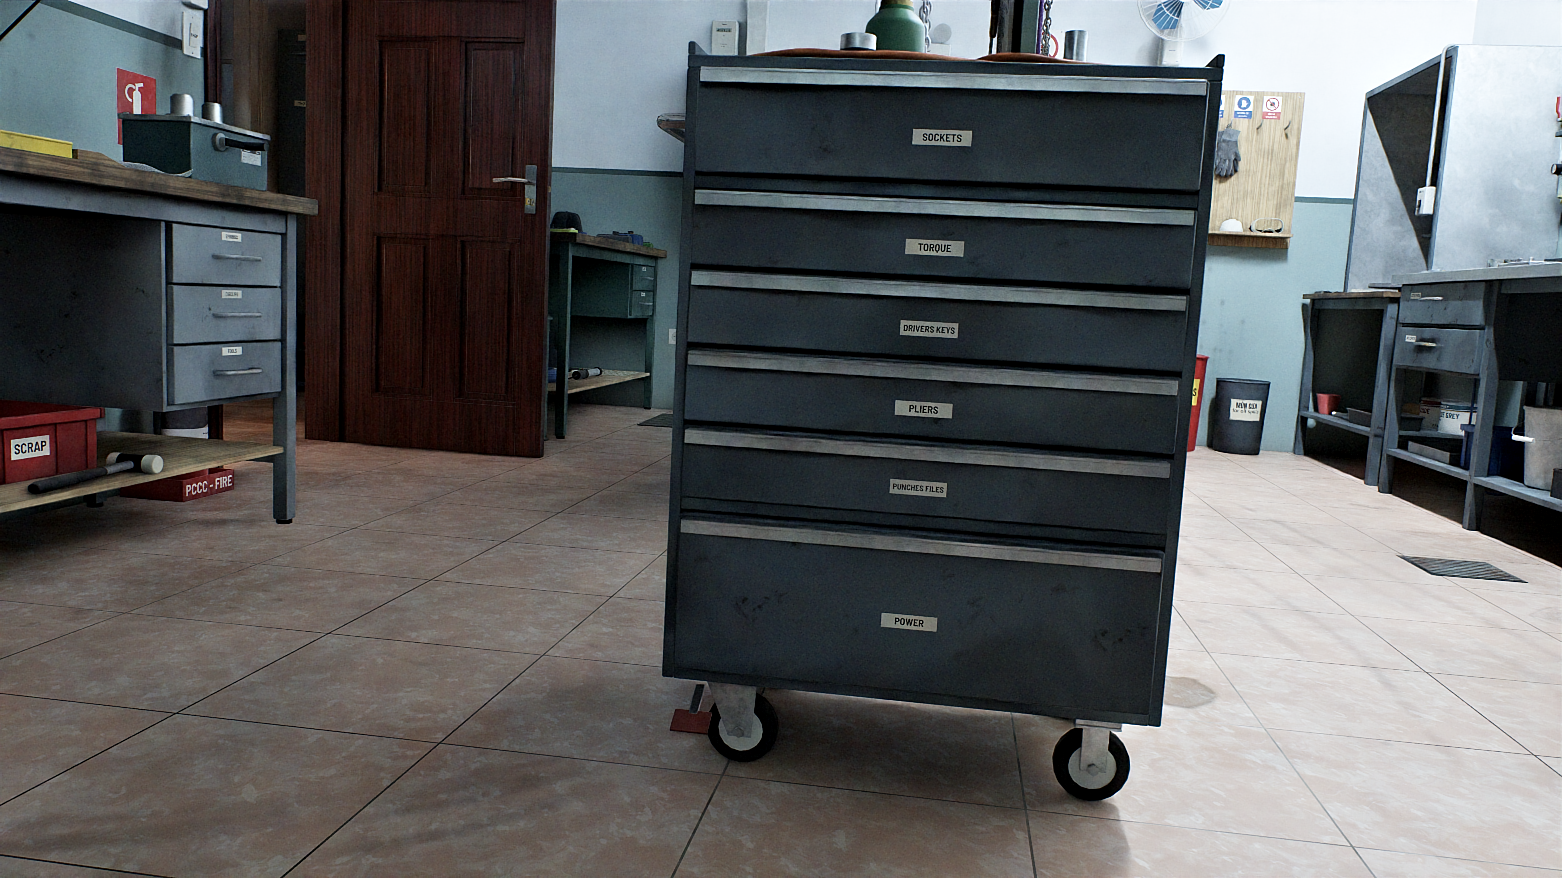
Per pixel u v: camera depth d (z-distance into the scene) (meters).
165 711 1.613
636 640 2.058
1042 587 1.382
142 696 1.664
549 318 4.563
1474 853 1.393
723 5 5.861
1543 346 3.641
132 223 2.353
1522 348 3.651
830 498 1.408
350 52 4.069
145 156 2.485
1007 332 1.355
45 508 2.840
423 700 1.709
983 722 1.744
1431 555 3.251
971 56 5.712
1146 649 1.372
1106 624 1.376
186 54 3.224
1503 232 4.507
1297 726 1.802
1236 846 1.377
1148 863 1.322
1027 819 1.419
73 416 2.300
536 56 3.948
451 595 2.286
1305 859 1.353
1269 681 2.021
